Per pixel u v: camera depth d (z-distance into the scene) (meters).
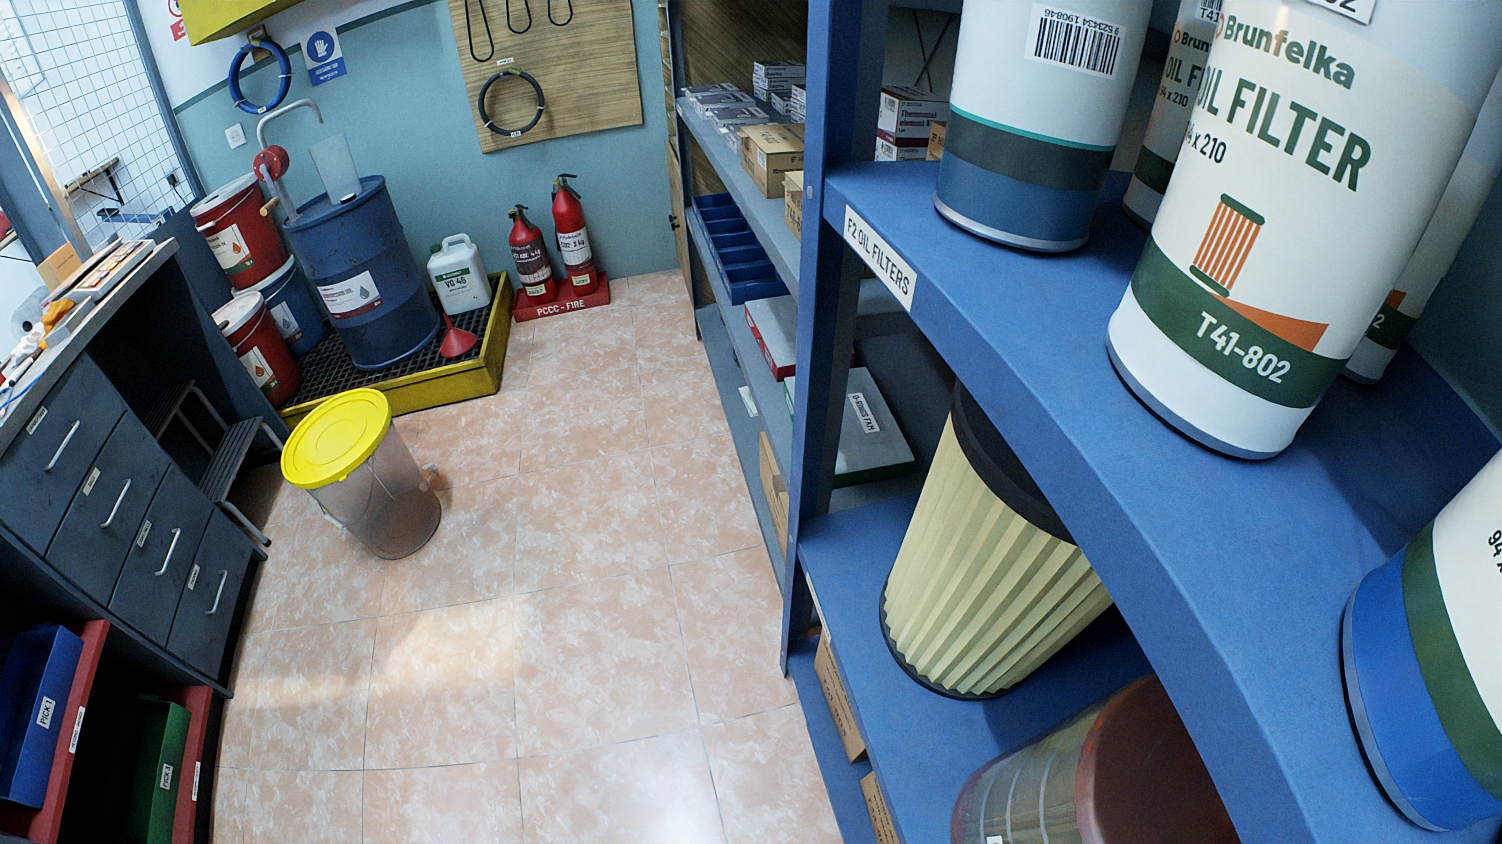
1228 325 0.125
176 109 0.974
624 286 2.140
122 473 0.669
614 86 1.595
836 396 0.552
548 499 1.376
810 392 0.505
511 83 1.475
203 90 0.993
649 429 1.556
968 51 0.202
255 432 1.238
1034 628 0.362
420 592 1.164
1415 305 0.139
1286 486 0.140
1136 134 0.473
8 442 0.351
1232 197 0.109
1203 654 0.110
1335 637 0.099
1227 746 0.098
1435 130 0.051
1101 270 0.241
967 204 0.246
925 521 0.422
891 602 0.535
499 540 1.281
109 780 0.511
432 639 1.080
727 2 1.123
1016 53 0.181
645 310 2.004
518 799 0.854
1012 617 0.358
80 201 0.918
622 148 1.786
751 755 0.940
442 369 1.541
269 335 1.349
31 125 0.592
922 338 1.032
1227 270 0.119
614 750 0.939
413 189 1.630
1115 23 0.154
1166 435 0.158
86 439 0.564
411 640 1.073
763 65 1.115
